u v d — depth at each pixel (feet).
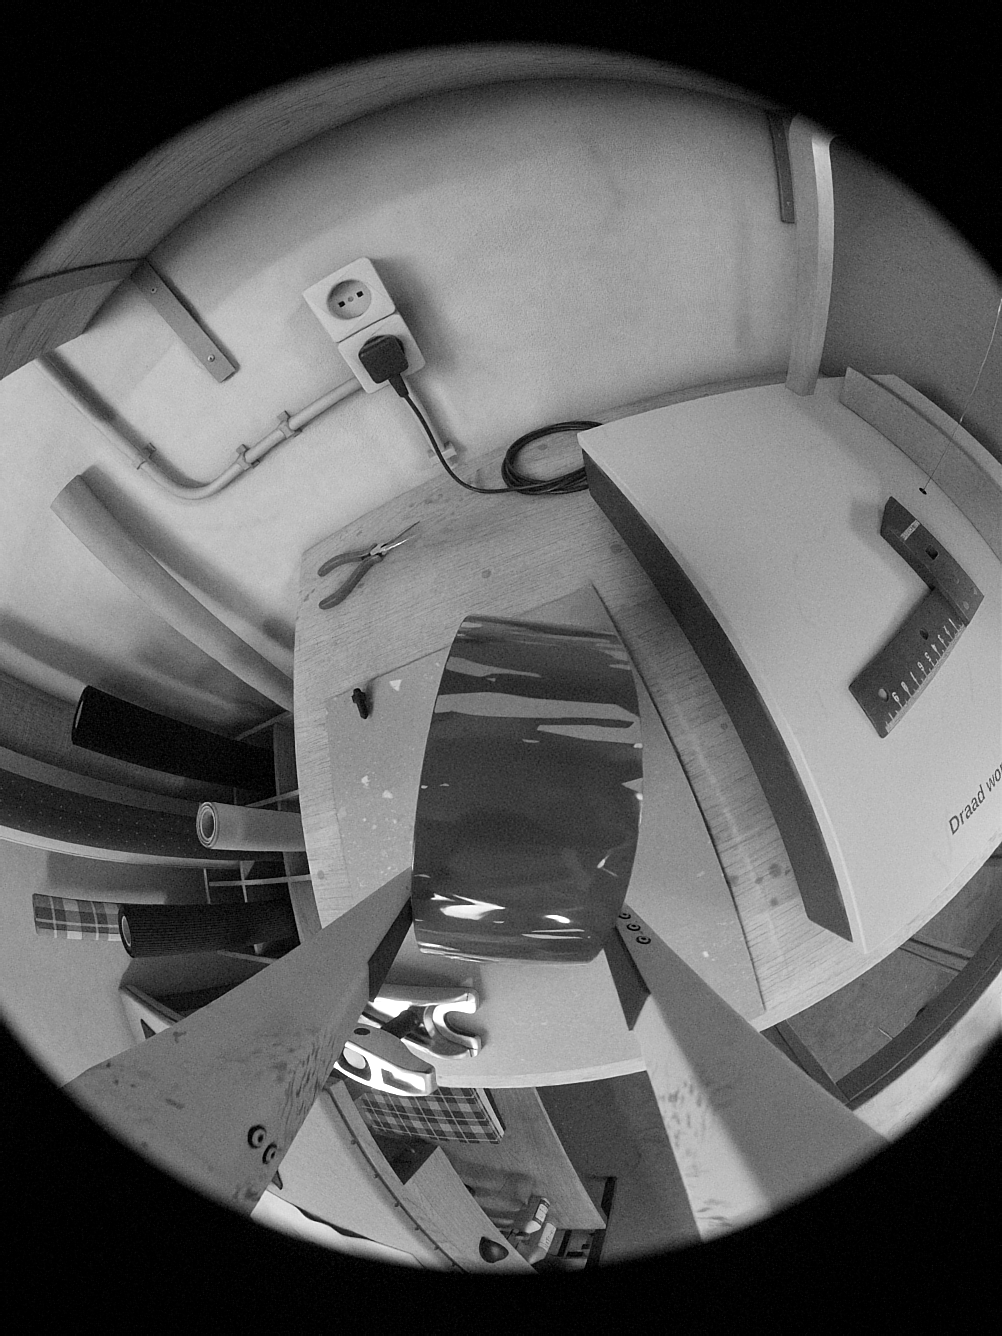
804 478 0.604
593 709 0.271
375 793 0.912
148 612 1.397
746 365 1.157
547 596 1.009
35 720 0.918
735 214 0.479
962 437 0.447
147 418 0.703
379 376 0.821
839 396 0.671
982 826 0.218
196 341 0.581
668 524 0.661
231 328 0.621
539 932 0.229
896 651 0.403
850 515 0.534
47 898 0.593
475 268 0.723
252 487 1.163
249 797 2.400
